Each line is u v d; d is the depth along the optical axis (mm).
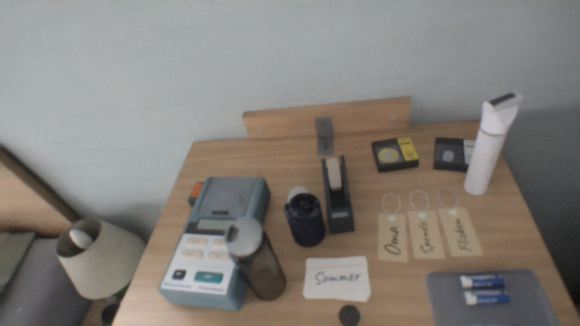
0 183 879
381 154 583
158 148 775
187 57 592
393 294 433
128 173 857
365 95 612
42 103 709
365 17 510
